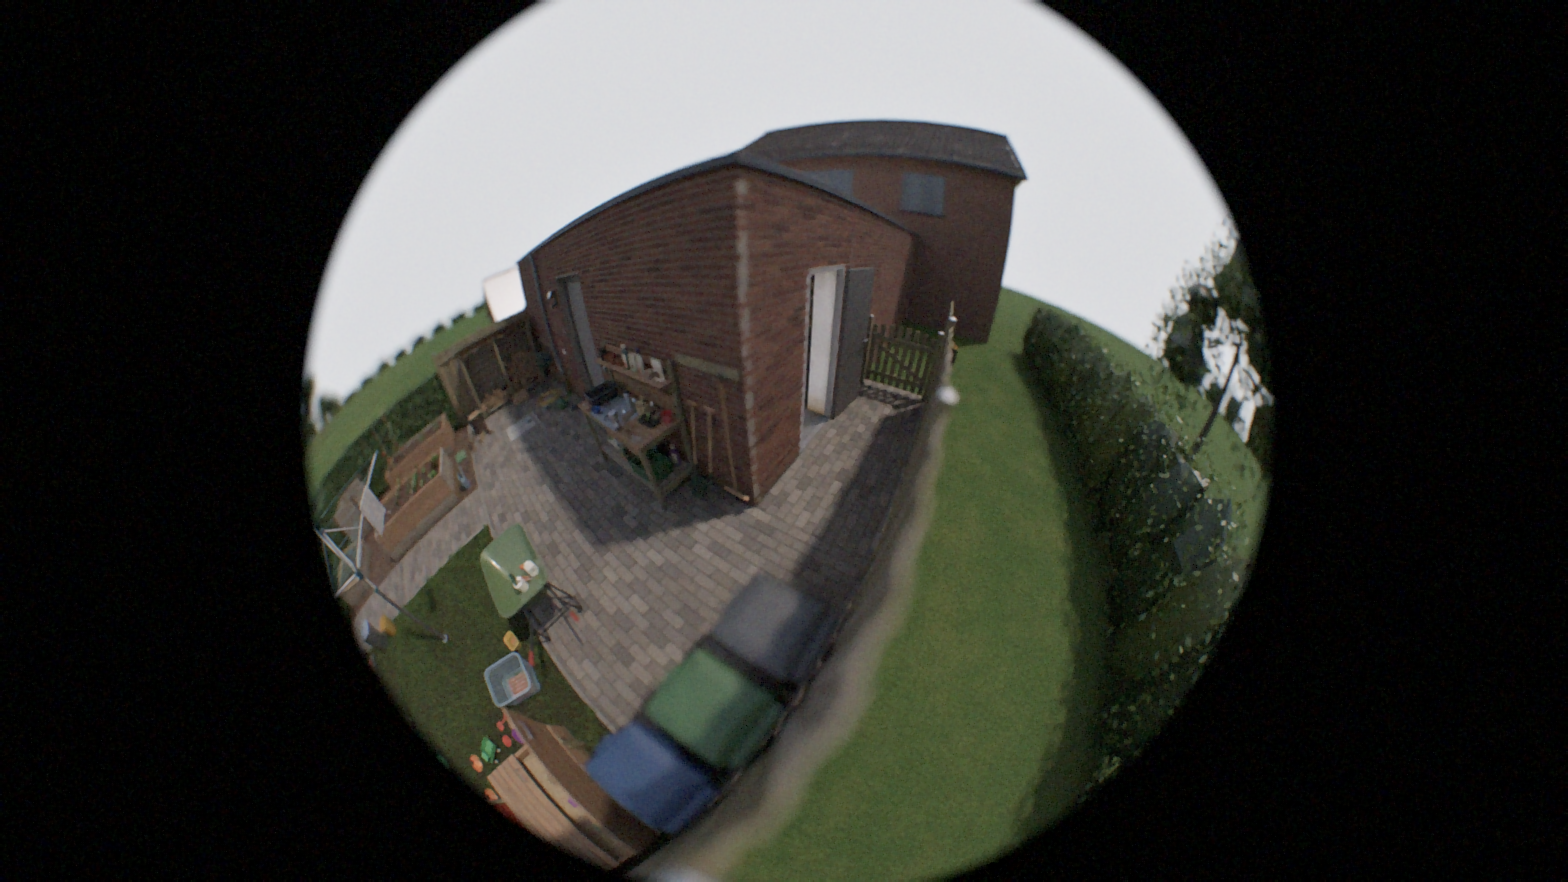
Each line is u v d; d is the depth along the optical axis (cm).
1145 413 165.6
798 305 234.3
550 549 215.0
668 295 196.9
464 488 242.2
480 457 305.5
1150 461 138.7
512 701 71.6
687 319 198.9
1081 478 278.6
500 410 423.2
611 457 306.7
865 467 336.2
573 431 377.2
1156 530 98.8
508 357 446.5
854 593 210.9
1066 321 459.5
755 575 144.2
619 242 194.7
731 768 90.1
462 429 361.5
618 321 252.5
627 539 242.7
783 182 156.4
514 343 450.8
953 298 771.8
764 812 16.6
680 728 71.0
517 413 415.0
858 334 378.2
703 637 175.9
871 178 685.7
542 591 141.6
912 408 445.6
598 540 235.9
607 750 50.8
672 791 41.2
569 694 108.1
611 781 36.0
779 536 259.0
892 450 361.4
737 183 125.6
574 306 328.5
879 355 469.9
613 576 207.7
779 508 287.1
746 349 192.1
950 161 513.8
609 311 254.0
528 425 385.0
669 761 55.3
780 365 241.2
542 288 344.9
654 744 61.3
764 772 45.6
